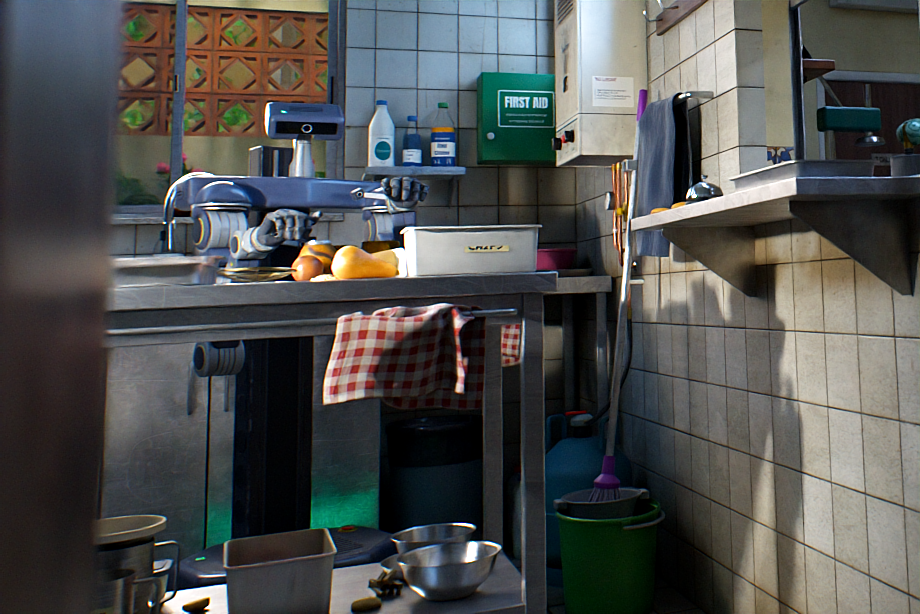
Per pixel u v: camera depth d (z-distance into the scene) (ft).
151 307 6.164
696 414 9.791
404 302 6.818
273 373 9.333
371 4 13.580
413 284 6.764
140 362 10.326
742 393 8.781
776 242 8.204
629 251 10.465
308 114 9.251
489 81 13.605
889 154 20.890
